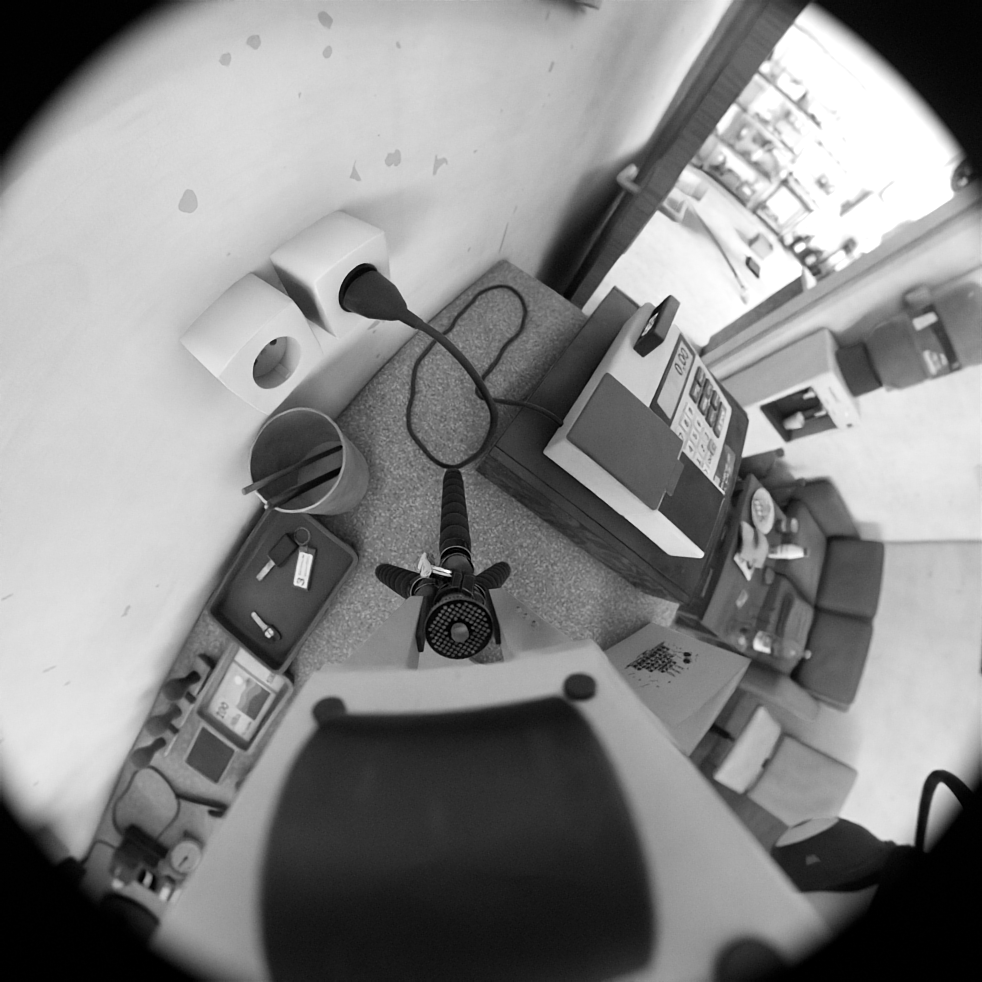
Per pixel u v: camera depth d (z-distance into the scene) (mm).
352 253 145
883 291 459
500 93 149
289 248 137
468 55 102
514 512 386
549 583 379
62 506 85
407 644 81
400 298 173
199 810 210
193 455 175
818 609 1092
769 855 104
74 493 90
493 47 105
